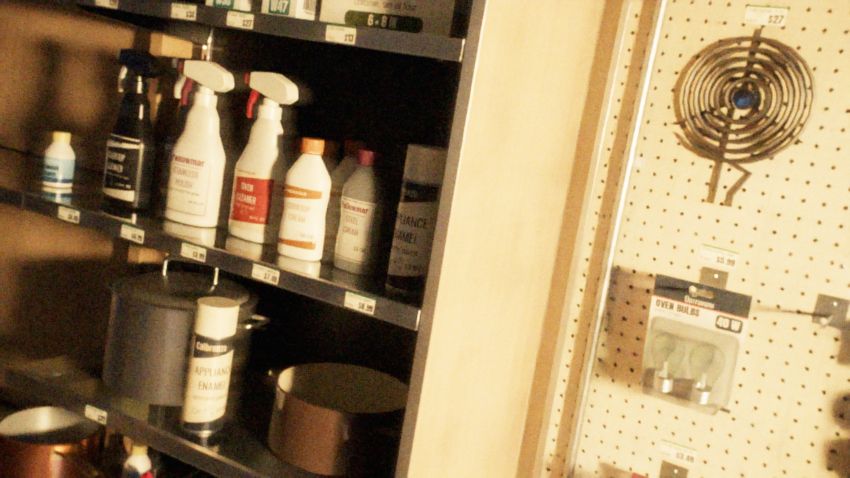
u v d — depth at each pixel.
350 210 1.229
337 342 1.557
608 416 1.366
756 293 1.249
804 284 1.219
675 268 1.302
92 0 1.334
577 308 1.380
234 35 1.634
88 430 1.702
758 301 1.273
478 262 1.158
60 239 1.860
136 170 1.435
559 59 1.253
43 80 1.855
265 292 1.634
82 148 1.811
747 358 1.260
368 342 1.524
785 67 1.215
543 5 1.160
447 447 1.199
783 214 1.226
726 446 1.282
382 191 1.219
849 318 1.195
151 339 1.390
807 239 1.213
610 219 1.346
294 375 1.409
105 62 1.763
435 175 1.149
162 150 1.676
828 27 1.188
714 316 1.209
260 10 1.333
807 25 1.200
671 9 1.285
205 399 1.330
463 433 1.240
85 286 1.830
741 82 1.231
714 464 1.292
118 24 1.738
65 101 1.827
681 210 1.293
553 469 1.417
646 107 1.309
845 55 1.180
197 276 1.518
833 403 1.211
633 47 1.314
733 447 1.278
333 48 1.525
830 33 1.187
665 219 1.305
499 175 1.156
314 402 1.452
